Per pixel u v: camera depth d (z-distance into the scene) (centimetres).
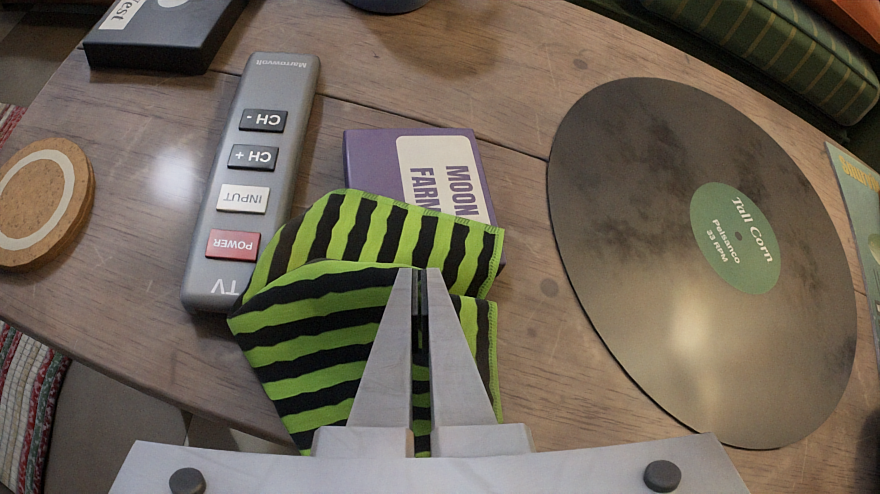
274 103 27.9
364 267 20.2
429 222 26.4
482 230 27.0
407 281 17.4
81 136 26.2
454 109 32.9
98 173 25.5
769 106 43.7
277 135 27.0
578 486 7.2
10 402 51.2
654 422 26.4
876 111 66.9
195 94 29.3
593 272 29.4
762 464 26.5
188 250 25.0
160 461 7.2
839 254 36.5
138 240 24.5
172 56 28.4
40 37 80.5
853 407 30.1
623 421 26.0
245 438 60.3
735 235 33.6
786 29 60.6
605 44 40.3
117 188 25.4
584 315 28.3
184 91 29.3
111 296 22.8
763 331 30.6
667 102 38.4
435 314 15.2
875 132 69.0
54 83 27.5
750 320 30.7
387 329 14.3
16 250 21.2
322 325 21.7
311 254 24.1
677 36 69.9
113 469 53.6
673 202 33.4
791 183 38.5
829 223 37.9
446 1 38.2
